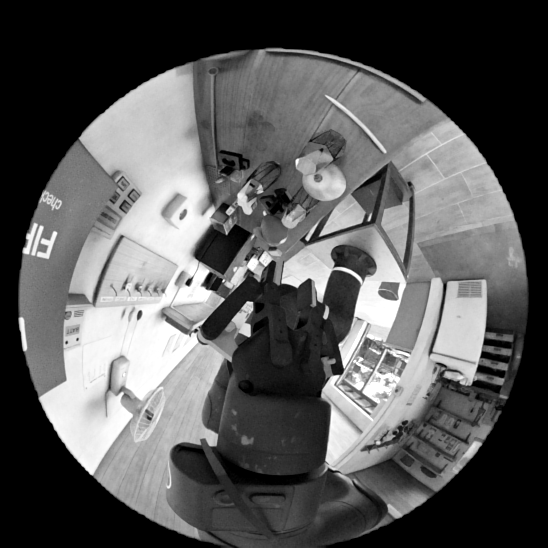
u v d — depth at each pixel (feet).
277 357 0.301
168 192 0.976
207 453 0.176
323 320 0.509
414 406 3.227
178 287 2.537
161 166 0.673
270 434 0.184
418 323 3.758
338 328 1.404
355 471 2.852
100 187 0.197
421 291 4.103
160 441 1.951
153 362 2.780
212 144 0.790
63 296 0.210
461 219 1.301
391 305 7.564
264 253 4.166
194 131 0.612
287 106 0.351
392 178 1.659
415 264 3.838
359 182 0.684
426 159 0.985
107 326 0.972
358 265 1.698
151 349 2.432
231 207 1.485
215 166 1.087
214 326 0.276
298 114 0.393
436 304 3.168
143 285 1.367
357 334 13.328
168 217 1.114
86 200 0.167
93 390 0.718
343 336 1.440
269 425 0.194
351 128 0.360
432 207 1.833
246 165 0.934
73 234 0.181
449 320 2.564
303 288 0.572
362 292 8.580
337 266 1.835
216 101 0.332
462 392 2.432
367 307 10.167
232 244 2.531
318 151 0.393
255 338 0.330
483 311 1.353
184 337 5.027
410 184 1.735
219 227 1.904
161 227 1.221
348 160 0.576
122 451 0.878
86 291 0.583
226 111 0.434
